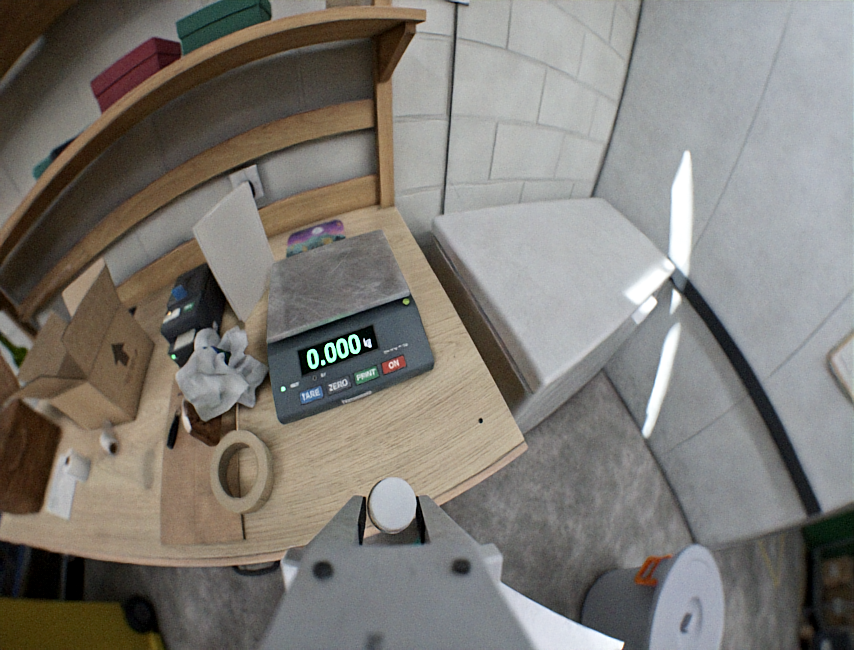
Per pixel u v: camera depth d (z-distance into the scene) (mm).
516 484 1024
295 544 227
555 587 684
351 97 529
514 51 566
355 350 359
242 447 289
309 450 311
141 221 381
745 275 406
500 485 1026
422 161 743
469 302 669
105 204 267
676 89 482
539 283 605
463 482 297
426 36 481
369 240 475
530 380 473
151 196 348
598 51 599
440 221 762
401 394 375
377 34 385
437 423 349
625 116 815
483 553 78
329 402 330
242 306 432
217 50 172
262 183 561
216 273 348
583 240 767
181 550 165
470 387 385
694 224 633
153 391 310
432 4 417
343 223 671
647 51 522
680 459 786
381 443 327
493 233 736
